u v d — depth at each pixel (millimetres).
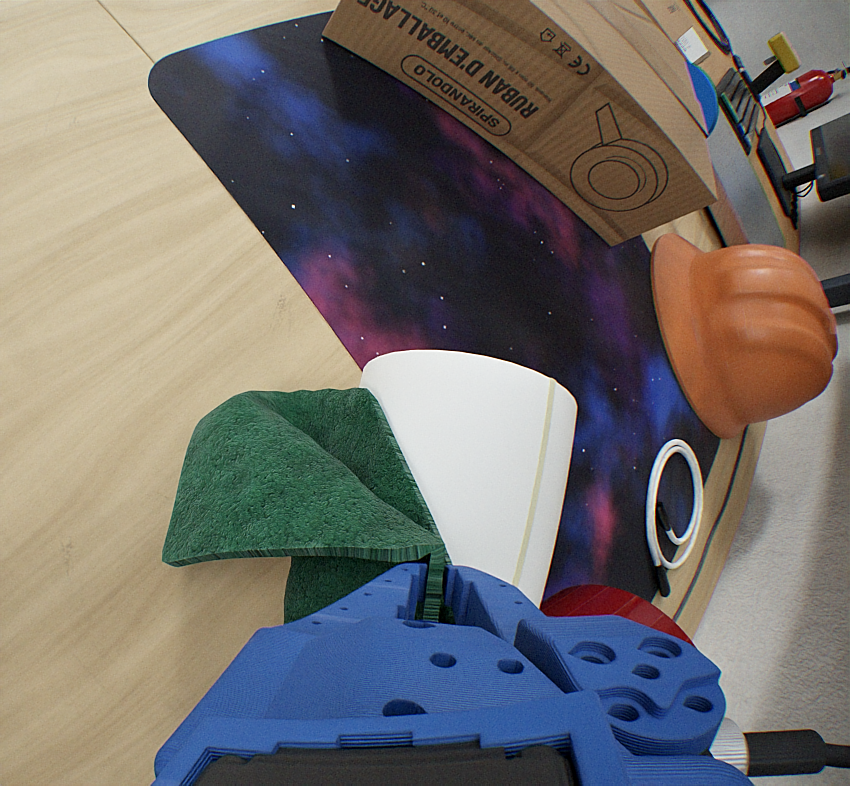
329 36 265
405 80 280
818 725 195
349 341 243
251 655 63
